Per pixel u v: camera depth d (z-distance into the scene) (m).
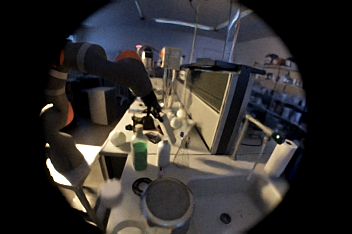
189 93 1.501
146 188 0.386
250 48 4.313
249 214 0.609
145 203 0.337
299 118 2.287
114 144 0.761
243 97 0.668
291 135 2.416
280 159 0.602
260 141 1.056
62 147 0.659
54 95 0.517
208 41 5.067
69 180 0.637
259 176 0.665
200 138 1.003
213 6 2.368
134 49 4.894
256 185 0.681
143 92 0.528
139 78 0.485
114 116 3.044
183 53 5.184
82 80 2.831
